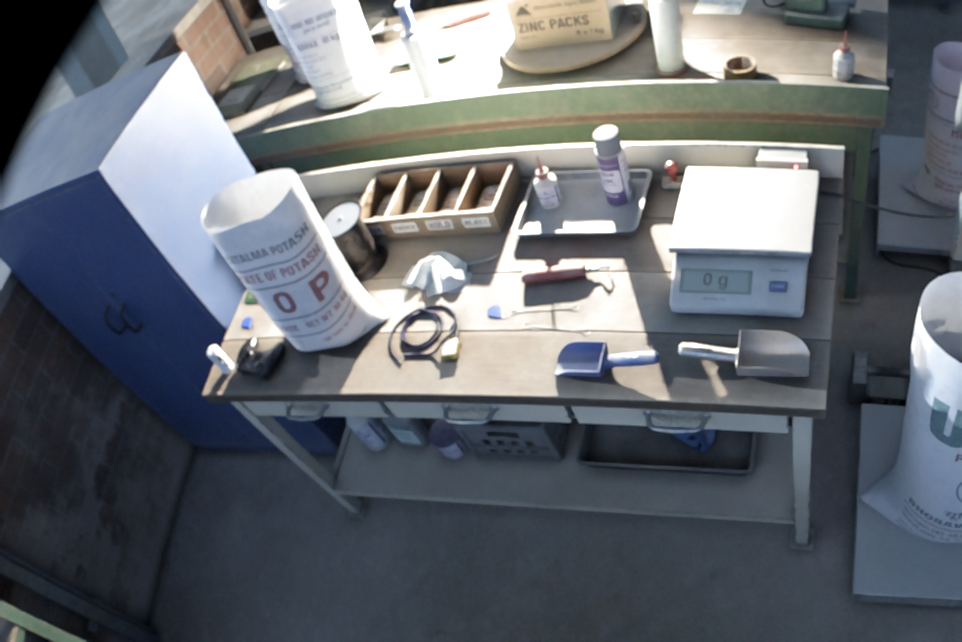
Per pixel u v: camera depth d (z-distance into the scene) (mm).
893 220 2756
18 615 1251
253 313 1649
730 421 1717
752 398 1596
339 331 1544
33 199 1055
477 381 1588
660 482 2236
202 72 1958
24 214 1087
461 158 1734
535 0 1809
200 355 1801
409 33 1689
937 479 1910
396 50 2074
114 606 1947
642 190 1799
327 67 1781
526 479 2221
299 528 2328
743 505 2222
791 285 1630
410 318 1637
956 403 1621
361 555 2309
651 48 2038
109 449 1900
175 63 1194
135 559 2073
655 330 1649
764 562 2374
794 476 1959
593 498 2209
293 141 1860
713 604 2318
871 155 3032
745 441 2292
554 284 1689
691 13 2117
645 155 1769
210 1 1837
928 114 2457
